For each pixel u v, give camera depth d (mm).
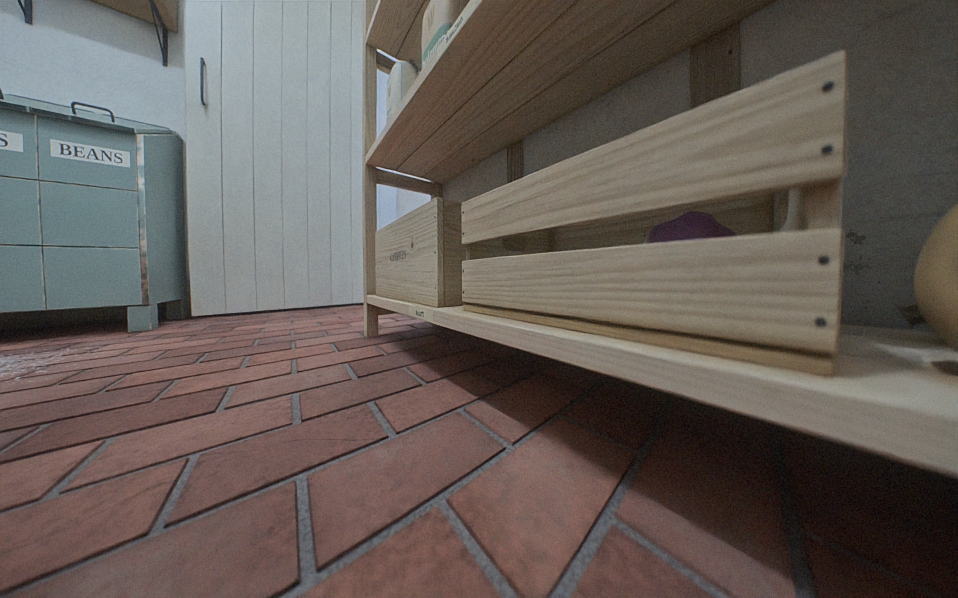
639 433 308
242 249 1360
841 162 117
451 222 479
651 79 422
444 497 230
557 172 265
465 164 827
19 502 198
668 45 370
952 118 209
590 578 158
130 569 155
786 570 152
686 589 147
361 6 1764
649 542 181
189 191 1199
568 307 260
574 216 251
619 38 364
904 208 233
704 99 361
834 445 262
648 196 195
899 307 199
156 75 1180
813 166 125
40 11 941
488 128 624
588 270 241
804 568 154
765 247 142
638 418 341
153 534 183
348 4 1700
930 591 135
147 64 1158
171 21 1156
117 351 658
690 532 182
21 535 171
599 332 236
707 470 241
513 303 326
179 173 1219
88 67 1036
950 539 158
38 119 739
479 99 513
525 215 305
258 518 198
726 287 158
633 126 451
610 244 459
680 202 177
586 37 366
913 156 227
